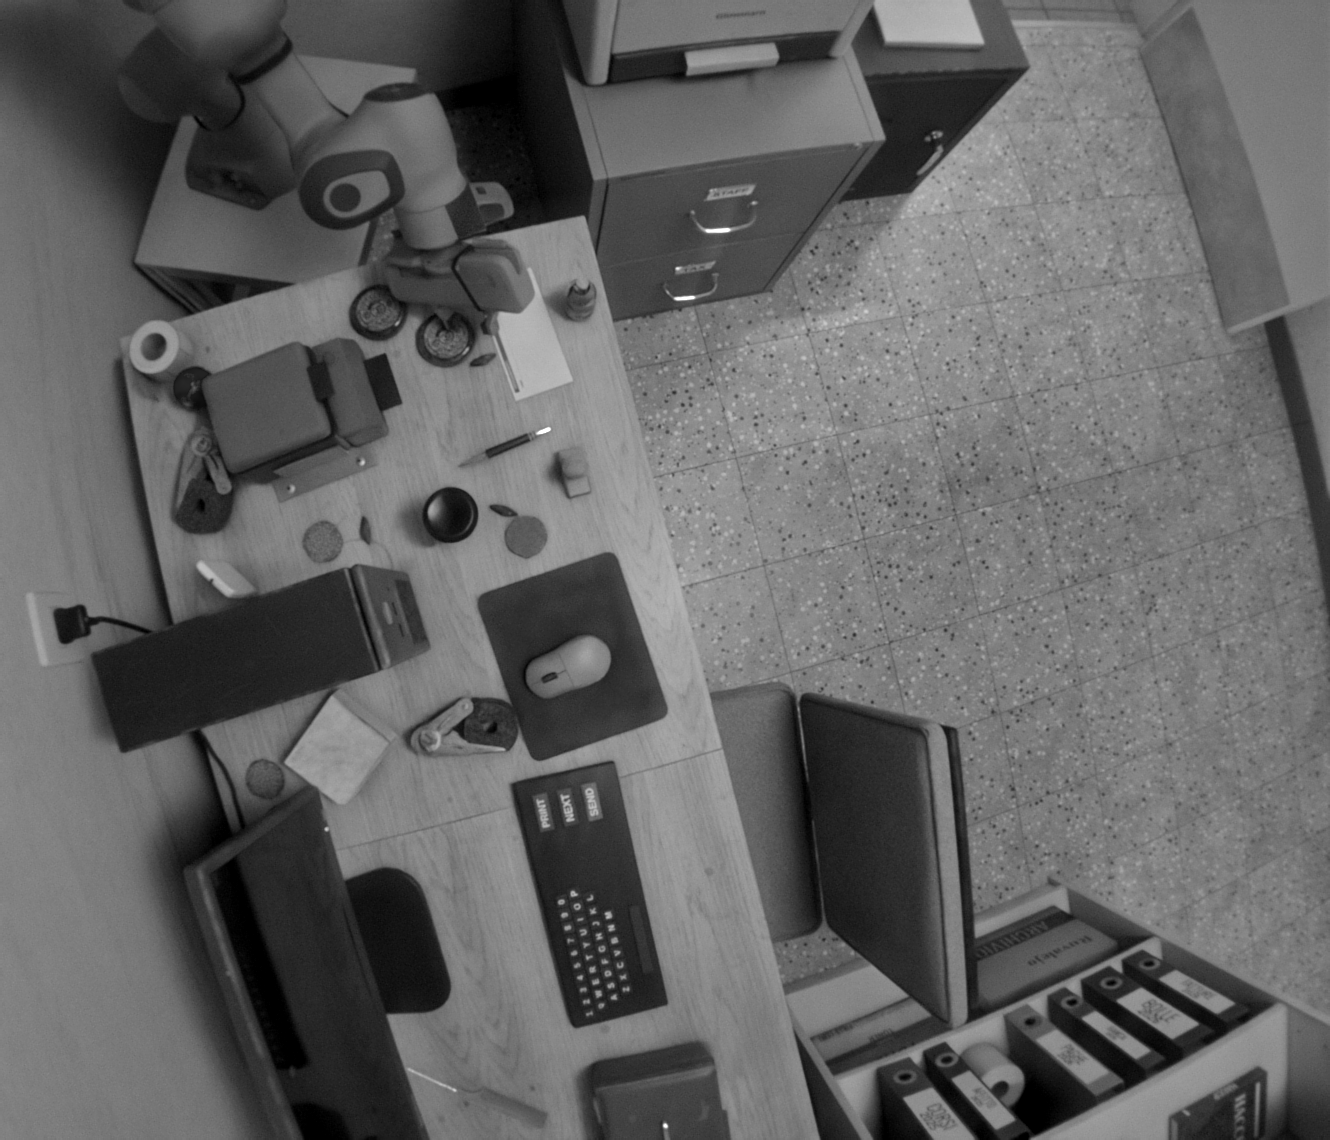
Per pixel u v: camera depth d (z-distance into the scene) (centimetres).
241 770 101.7
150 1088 72.1
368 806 103.8
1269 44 159.8
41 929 64.5
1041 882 195.4
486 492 106.3
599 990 105.2
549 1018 106.3
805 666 187.8
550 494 107.3
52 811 72.3
